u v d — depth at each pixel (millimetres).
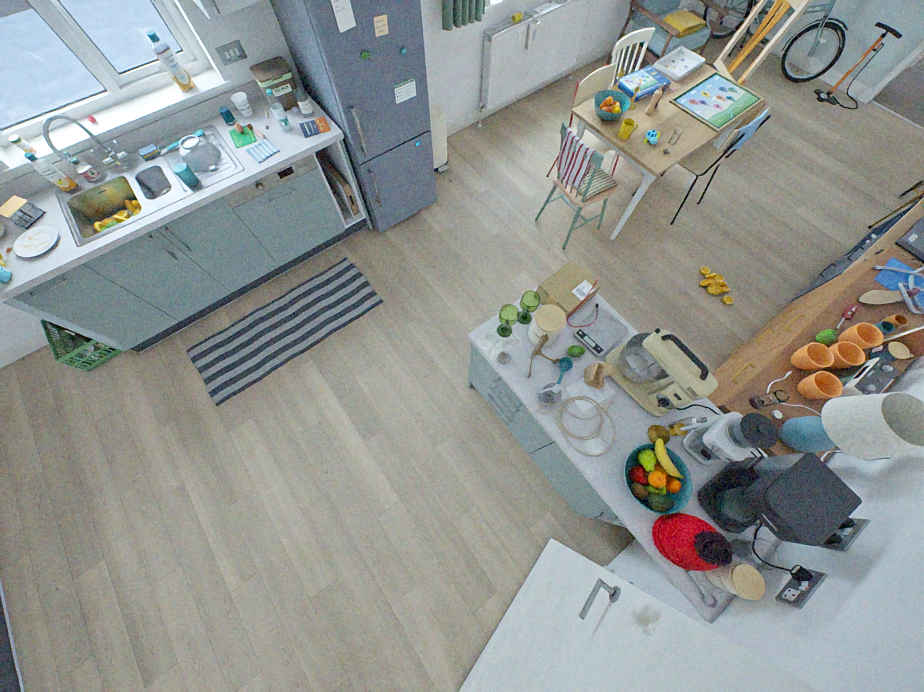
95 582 1999
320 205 2458
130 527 2107
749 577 1110
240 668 1849
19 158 1823
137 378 2469
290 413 2370
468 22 2546
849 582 979
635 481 1301
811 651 896
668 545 1178
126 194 2060
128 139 1985
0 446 2292
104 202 2025
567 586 1476
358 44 1756
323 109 2231
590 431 1424
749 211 3035
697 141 2300
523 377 1513
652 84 2471
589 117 2393
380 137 2227
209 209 2017
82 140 1875
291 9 1718
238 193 2047
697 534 1131
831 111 3533
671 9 3456
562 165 2356
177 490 2186
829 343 1619
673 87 2514
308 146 2065
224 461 2252
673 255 2859
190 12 1778
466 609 1945
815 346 1578
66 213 1870
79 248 1784
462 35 2744
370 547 2063
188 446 2288
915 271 1803
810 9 3319
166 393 2426
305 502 2157
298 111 2185
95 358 2478
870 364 1503
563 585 1516
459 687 1817
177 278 2216
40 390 2437
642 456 1300
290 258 2651
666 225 2979
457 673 1839
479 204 3075
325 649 1879
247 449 2280
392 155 2387
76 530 2101
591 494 1525
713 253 2866
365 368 2492
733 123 2366
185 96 2011
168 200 1903
